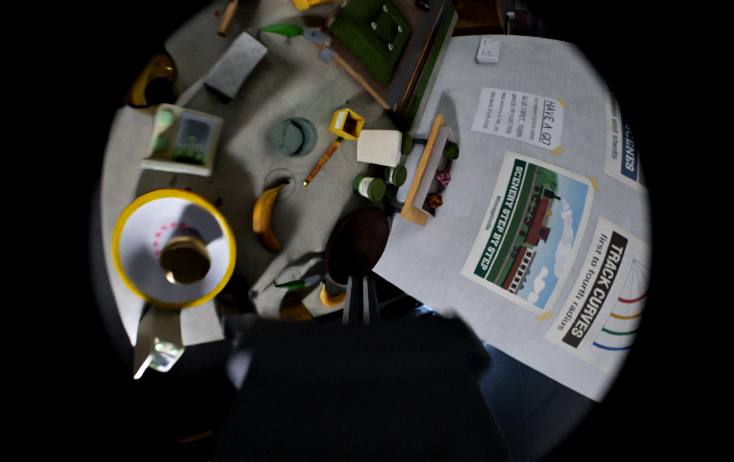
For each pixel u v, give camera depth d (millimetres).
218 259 262
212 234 246
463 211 502
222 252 260
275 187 327
